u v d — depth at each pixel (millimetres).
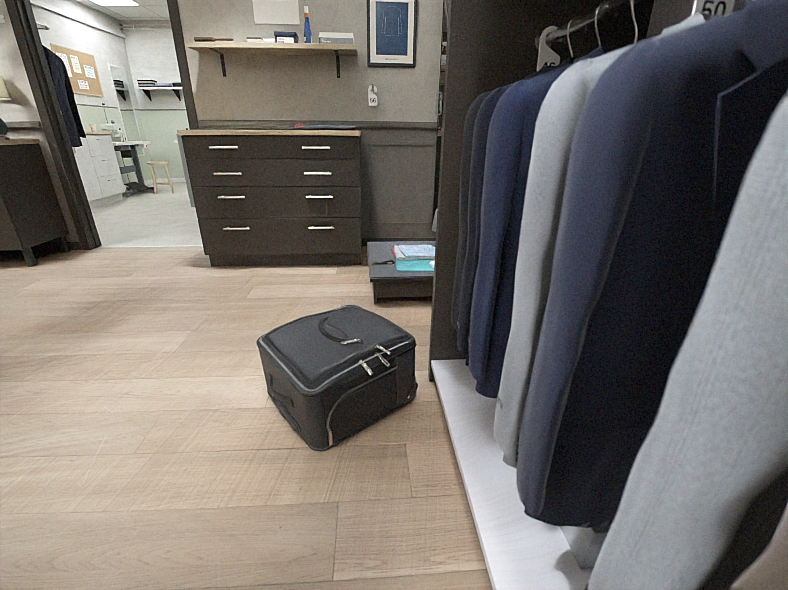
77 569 783
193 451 1097
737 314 223
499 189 700
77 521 884
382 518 915
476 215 848
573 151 408
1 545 821
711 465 248
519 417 641
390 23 2471
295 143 2265
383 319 1345
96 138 4570
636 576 317
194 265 2624
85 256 2790
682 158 370
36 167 2577
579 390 520
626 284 441
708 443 250
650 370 496
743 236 218
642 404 520
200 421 1213
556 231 516
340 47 2342
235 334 1739
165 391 1349
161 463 1053
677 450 277
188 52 2465
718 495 244
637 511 318
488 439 1029
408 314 1956
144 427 1181
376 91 2562
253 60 2516
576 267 426
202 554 824
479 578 789
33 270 2497
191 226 3700
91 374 1432
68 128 3009
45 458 1055
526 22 964
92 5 5128
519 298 589
